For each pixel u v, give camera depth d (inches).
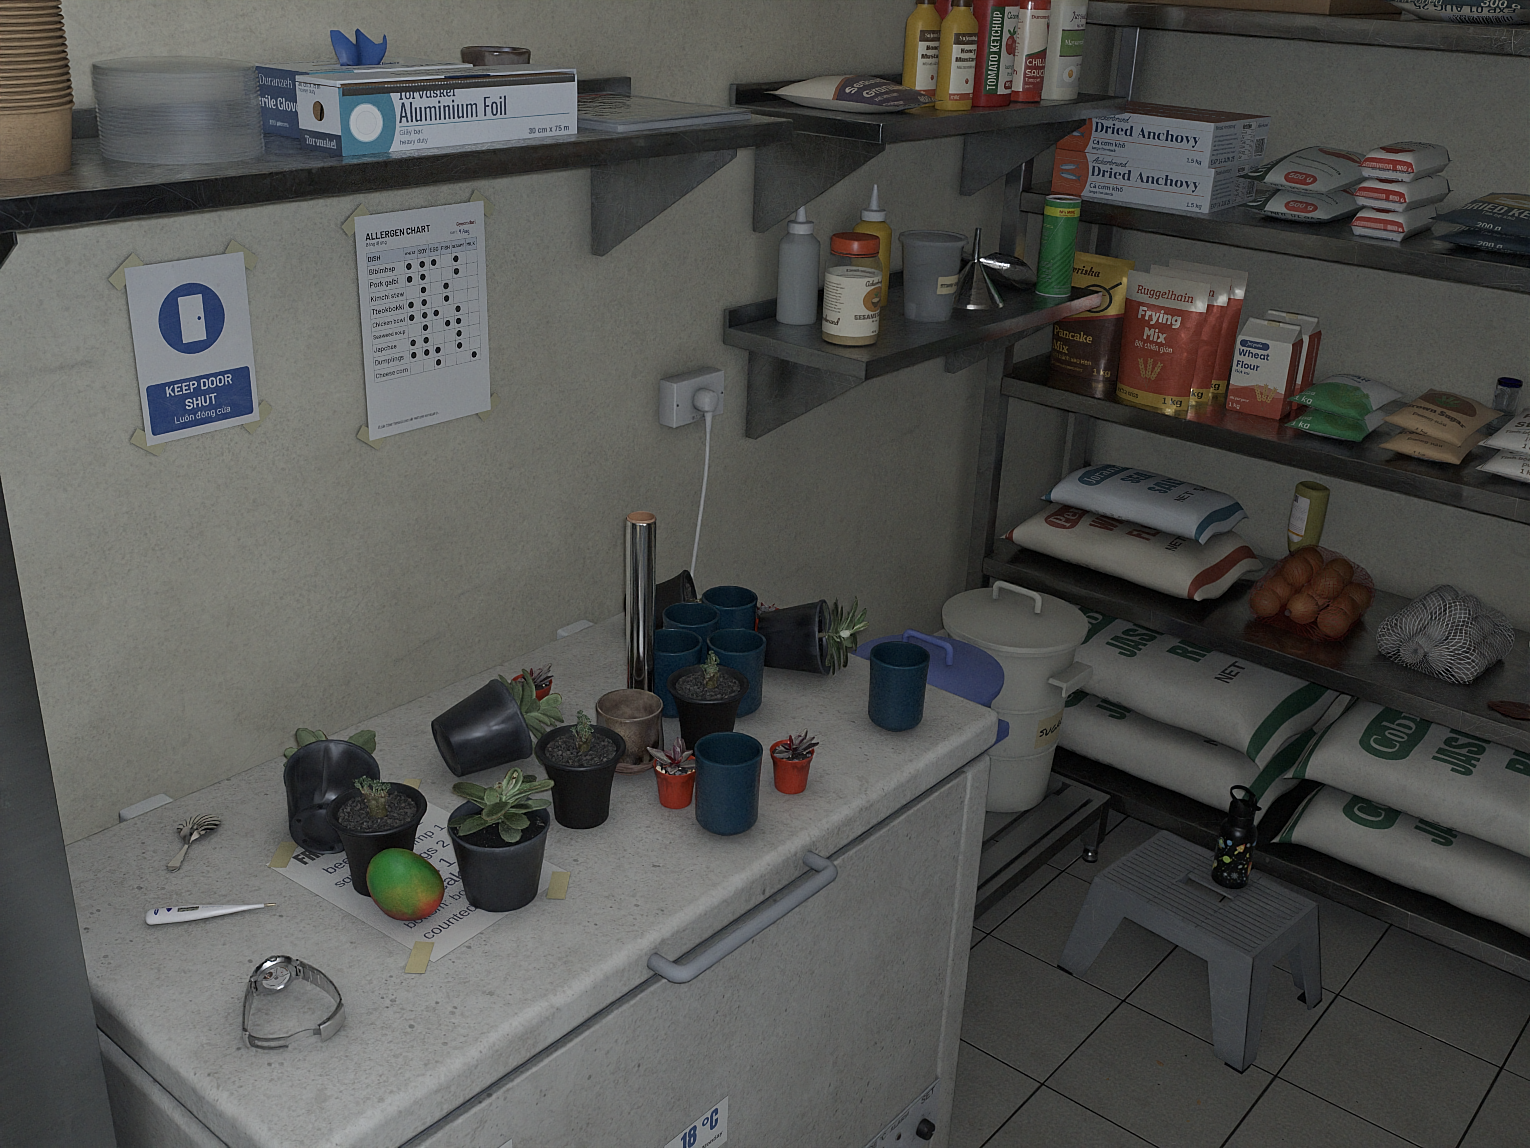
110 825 72.96
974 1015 108.20
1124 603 120.50
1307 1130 98.73
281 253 71.41
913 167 109.55
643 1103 64.04
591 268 87.41
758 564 108.54
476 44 76.70
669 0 86.20
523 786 61.07
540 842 61.37
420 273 77.89
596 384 90.44
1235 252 125.36
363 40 67.77
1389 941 118.20
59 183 51.55
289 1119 50.79
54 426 65.19
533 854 61.23
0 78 50.64
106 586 69.24
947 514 127.73
